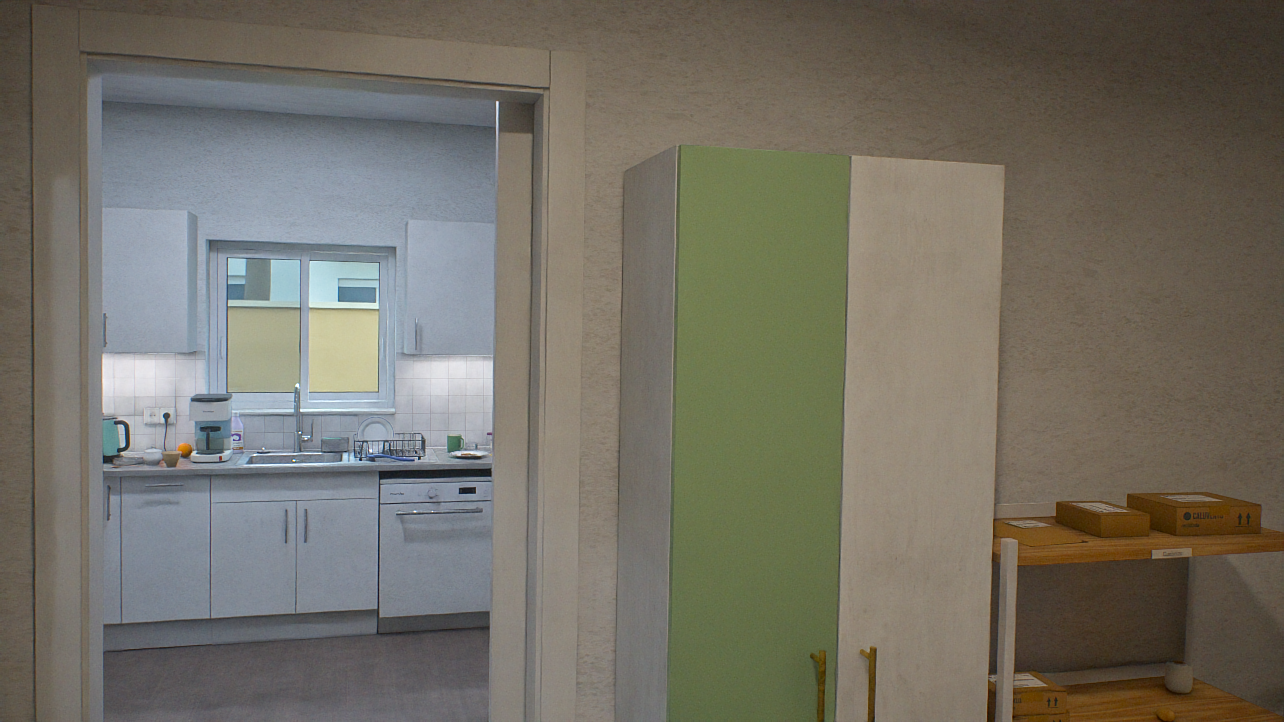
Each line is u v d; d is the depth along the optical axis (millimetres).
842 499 1726
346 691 4495
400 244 5747
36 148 1688
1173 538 2024
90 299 1744
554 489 1947
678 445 1643
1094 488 2290
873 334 1728
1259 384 2402
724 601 1676
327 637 5230
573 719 1977
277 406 5742
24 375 1709
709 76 2007
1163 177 2304
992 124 2180
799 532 1707
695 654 1667
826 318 1703
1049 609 2272
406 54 1839
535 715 1968
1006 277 2206
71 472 1723
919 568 1771
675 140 1994
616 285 1975
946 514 1780
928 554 1774
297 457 5500
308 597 5137
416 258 5450
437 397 5832
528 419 2063
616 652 1988
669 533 1666
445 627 5399
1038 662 2271
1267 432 2414
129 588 4913
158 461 5041
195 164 5445
